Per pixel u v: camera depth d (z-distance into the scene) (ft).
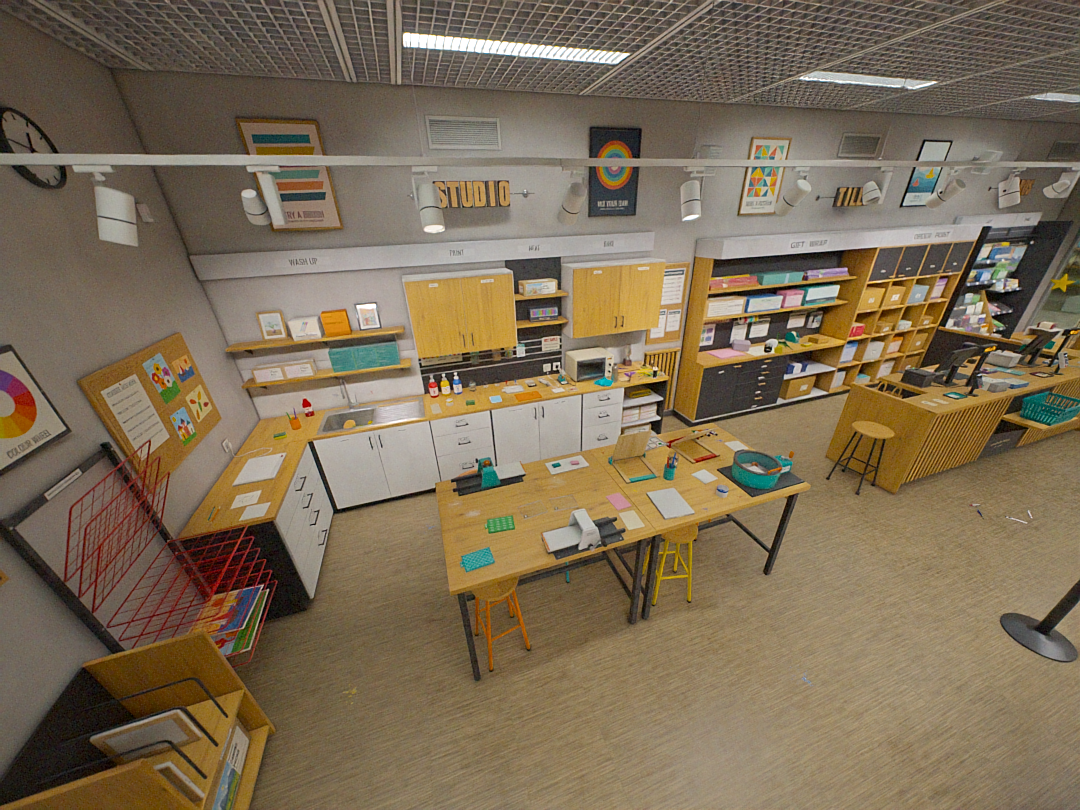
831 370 18.130
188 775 5.386
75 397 6.012
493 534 7.362
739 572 9.896
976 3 7.004
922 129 15.437
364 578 10.120
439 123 10.375
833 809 5.938
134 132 8.629
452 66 8.931
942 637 8.239
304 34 7.203
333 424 12.391
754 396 16.933
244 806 5.952
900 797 6.033
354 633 8.763
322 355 11.971
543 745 6.782
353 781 6.429
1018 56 9.523
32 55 6.373
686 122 12.431
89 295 6.623
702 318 14.755
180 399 8.403
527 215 12.114
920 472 12.349
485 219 11.781
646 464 9.162
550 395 13.061
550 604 9.256
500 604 9.301
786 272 15.457
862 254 16.053
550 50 8.290
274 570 8.579
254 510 8.215
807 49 8.635
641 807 6.030
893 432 11.772
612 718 7.112
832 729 6.850
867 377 19.205
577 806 6.065
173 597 7.256
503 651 8.284
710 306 14.800
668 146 12.576
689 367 15.989
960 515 11.442
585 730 6.959
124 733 5.261
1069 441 14.746
